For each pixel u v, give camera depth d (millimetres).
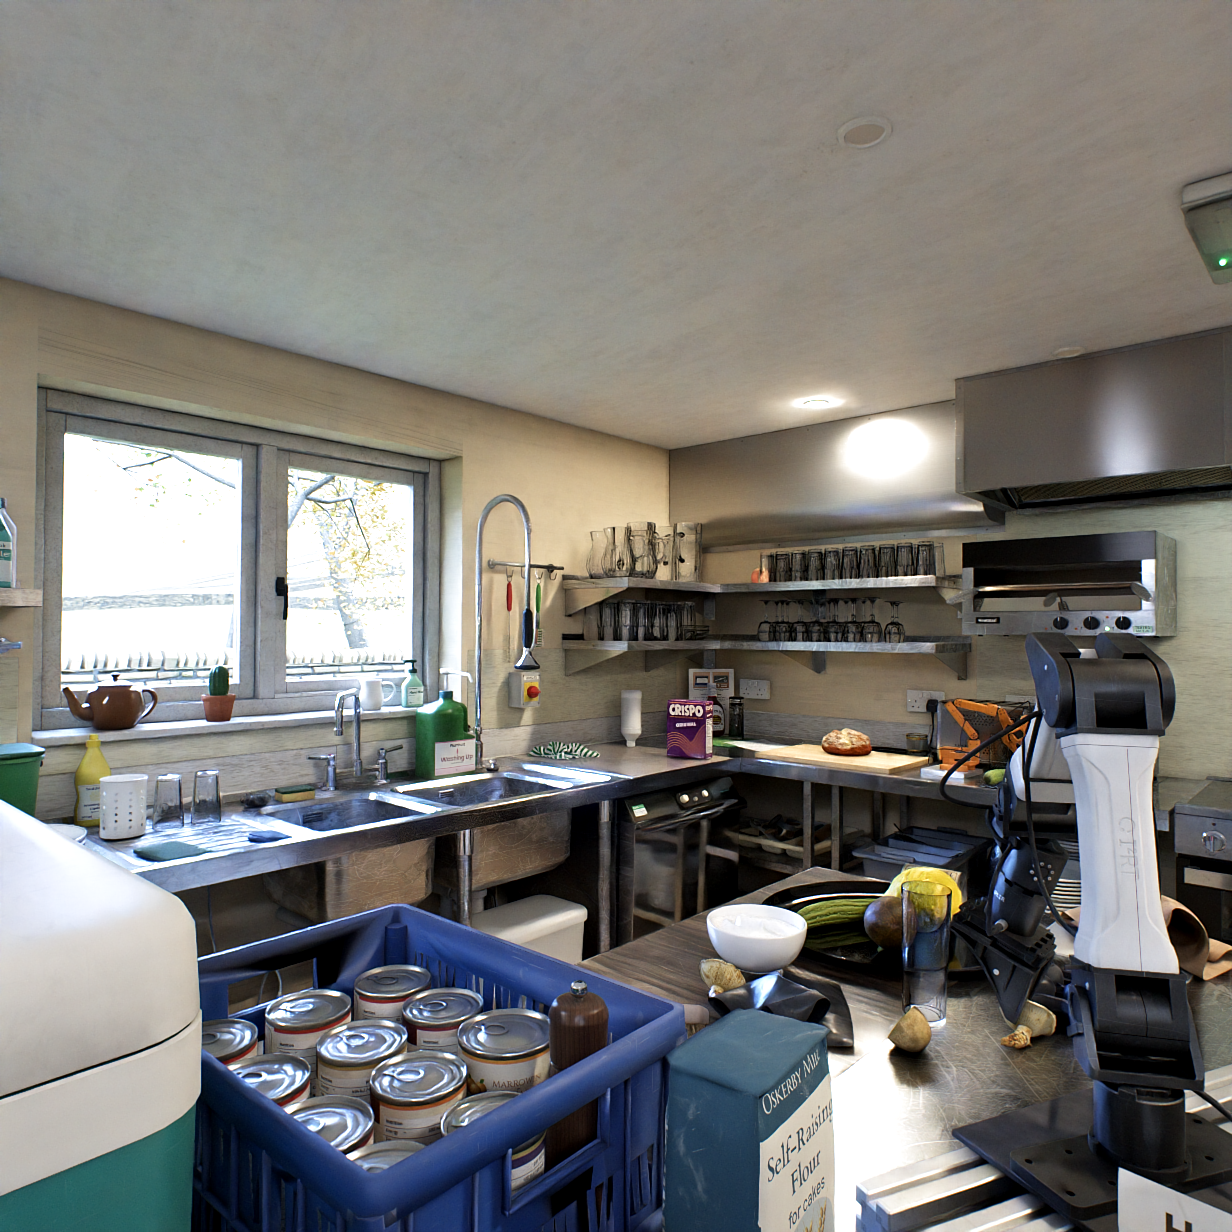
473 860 2366
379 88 1317
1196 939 1184
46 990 322
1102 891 697
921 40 1204
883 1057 939
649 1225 637
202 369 2376
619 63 1256
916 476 3136
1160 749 2825
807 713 3718
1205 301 2141
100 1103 333
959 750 2805
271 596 2653
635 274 1998
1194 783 2678
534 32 1192
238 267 1972
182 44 1220
